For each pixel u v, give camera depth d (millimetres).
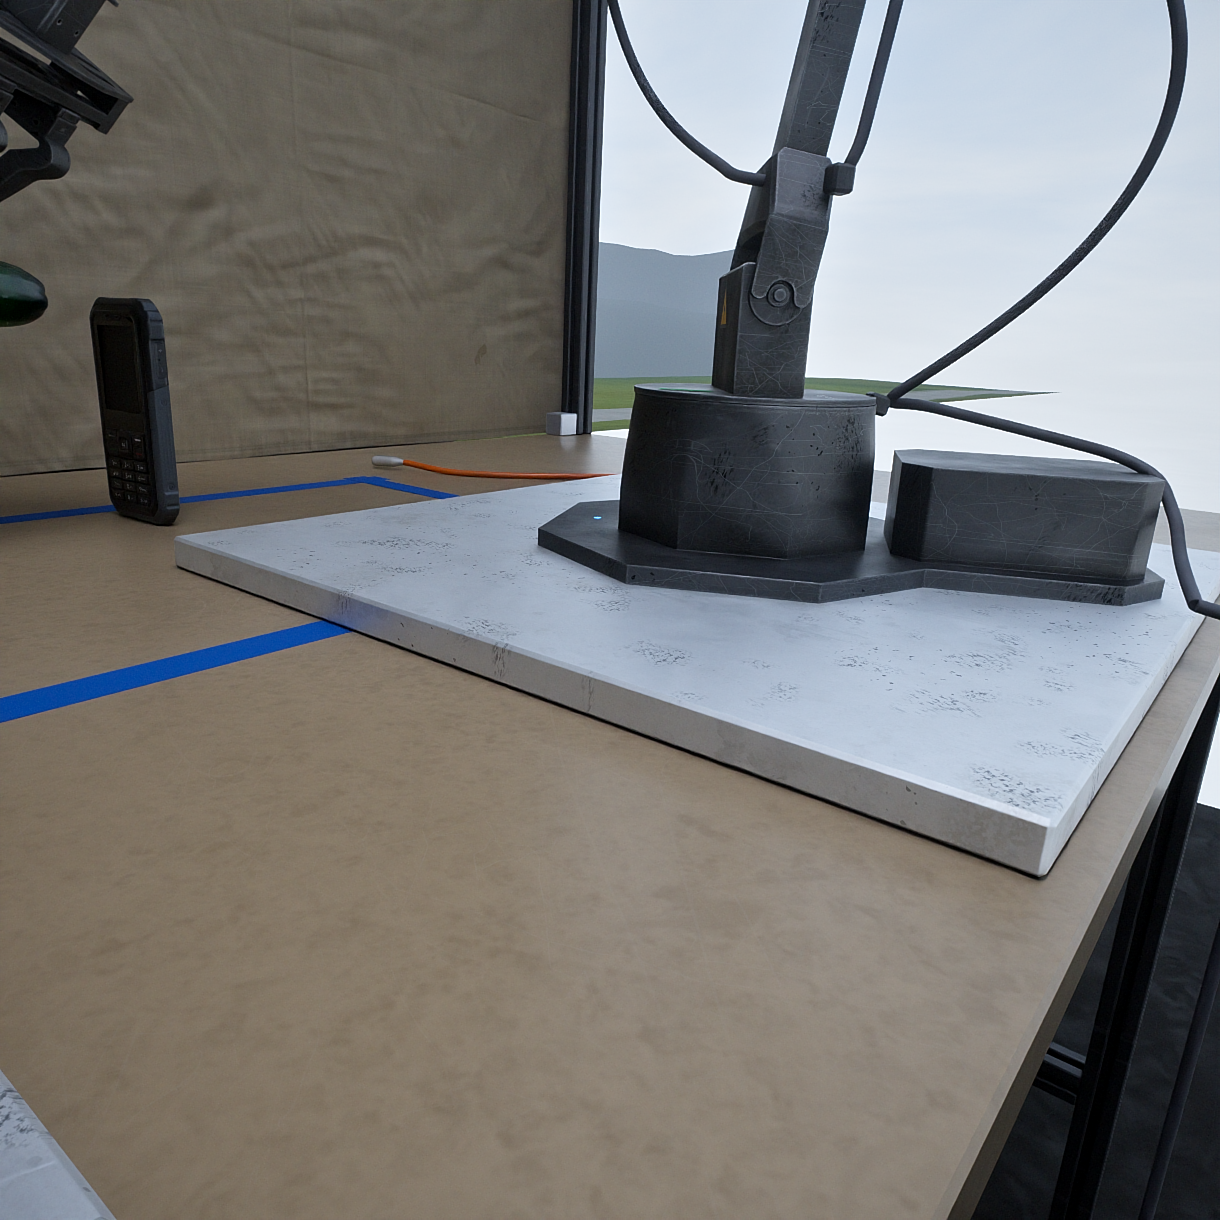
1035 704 289
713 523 432
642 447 453
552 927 196
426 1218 131
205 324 795
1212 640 420
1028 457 482
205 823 230
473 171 990
